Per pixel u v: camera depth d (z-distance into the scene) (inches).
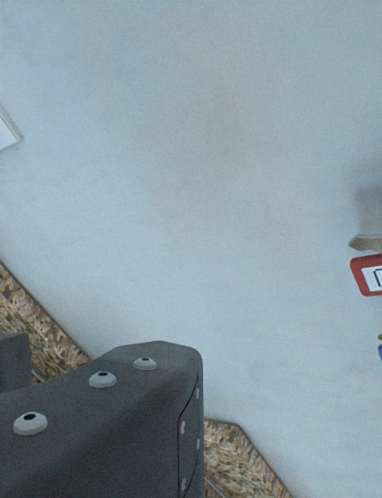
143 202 10.50
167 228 10.81
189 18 6.97
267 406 15.36
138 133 9.07
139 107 8.60
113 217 11.40
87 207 11.55
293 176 8.25
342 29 6.15
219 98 7.75
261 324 12.02
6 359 5.42
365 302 9.79
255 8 6.46
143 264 12.34
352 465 16.11
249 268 10.59
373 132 7.02
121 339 16.42
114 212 11.23
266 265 10.27
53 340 17.49
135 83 8.25
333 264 9.38
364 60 6.32
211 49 7.18
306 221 8.87
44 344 17.57
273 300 11.08
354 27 6.07
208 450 18.47
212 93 7.73
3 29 8.60
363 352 11.06
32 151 10.88
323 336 11.27
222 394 16.16
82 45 8.14
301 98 7.14
